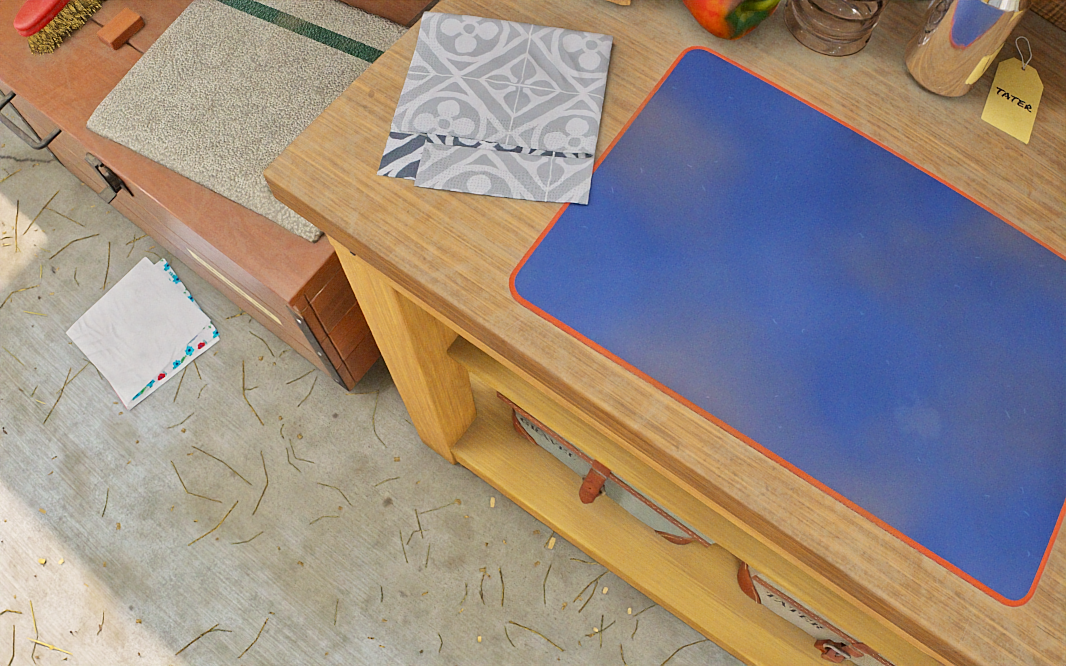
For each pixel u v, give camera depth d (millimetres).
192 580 1232
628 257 558
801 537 493
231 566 1243
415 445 1325
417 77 611
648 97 609
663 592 1146
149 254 1442
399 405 1349
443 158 584
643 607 1238
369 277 704
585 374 529
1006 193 591
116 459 1300
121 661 1180
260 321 1317
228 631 1205
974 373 533
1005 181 595
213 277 1267
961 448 513
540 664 1203
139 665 1179
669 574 1156
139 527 1260
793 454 510
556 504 1190
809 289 553
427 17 625
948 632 471
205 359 1370
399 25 1086
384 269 578
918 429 517
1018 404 525
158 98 1040
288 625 1213
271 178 580
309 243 974
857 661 1075
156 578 1231
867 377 530
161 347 1371
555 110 599
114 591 1220
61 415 1325
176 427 1324
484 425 1232
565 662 1205
